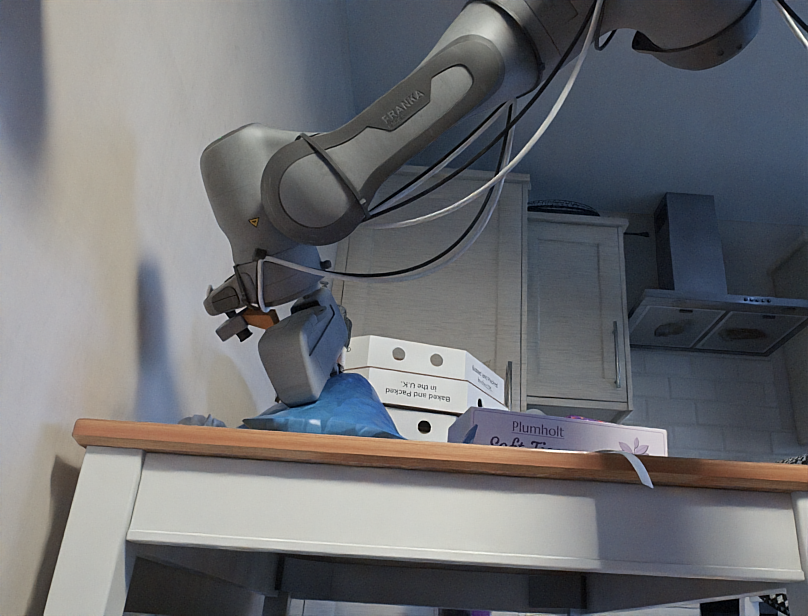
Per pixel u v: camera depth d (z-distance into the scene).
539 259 2.881
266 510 0.636
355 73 2.640
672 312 2.742
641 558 0.634
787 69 2.506
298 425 0.699
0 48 0.532
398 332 2.439
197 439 0.640
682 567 0.630
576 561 0.628
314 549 0.621
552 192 3.263
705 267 3.045
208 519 0.630
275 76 1.430
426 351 1.179
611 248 2.913
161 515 0.630
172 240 0.922
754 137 2.844
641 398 2.984
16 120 0.559
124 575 0.625
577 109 2.753
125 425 0.642
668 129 2.829
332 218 0.674
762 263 3.297
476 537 0.635
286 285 0.774
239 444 0.640
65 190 0.643
